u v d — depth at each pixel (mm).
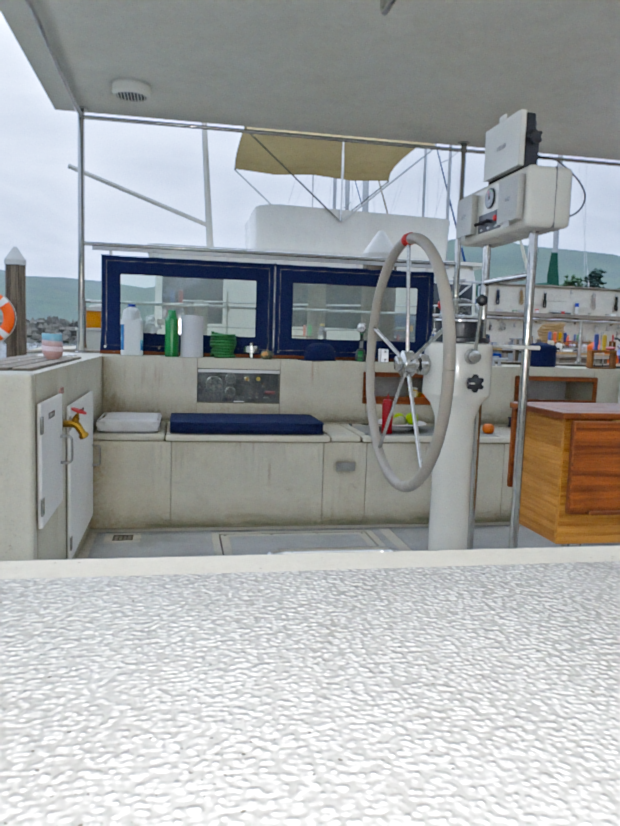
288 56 3061
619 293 9913
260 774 278
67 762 281
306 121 3971
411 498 3580
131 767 279
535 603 473
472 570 538
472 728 316
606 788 276
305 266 4195
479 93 3433
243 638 403
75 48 3049
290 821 251
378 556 569
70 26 2829
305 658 380
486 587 501
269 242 10550
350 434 3546
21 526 1982
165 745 295
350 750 296
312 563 546
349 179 13052
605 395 4315
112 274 3999
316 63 3129
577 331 9860
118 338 4043
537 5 2524
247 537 3245
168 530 3324
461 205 2219
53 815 250
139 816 251
